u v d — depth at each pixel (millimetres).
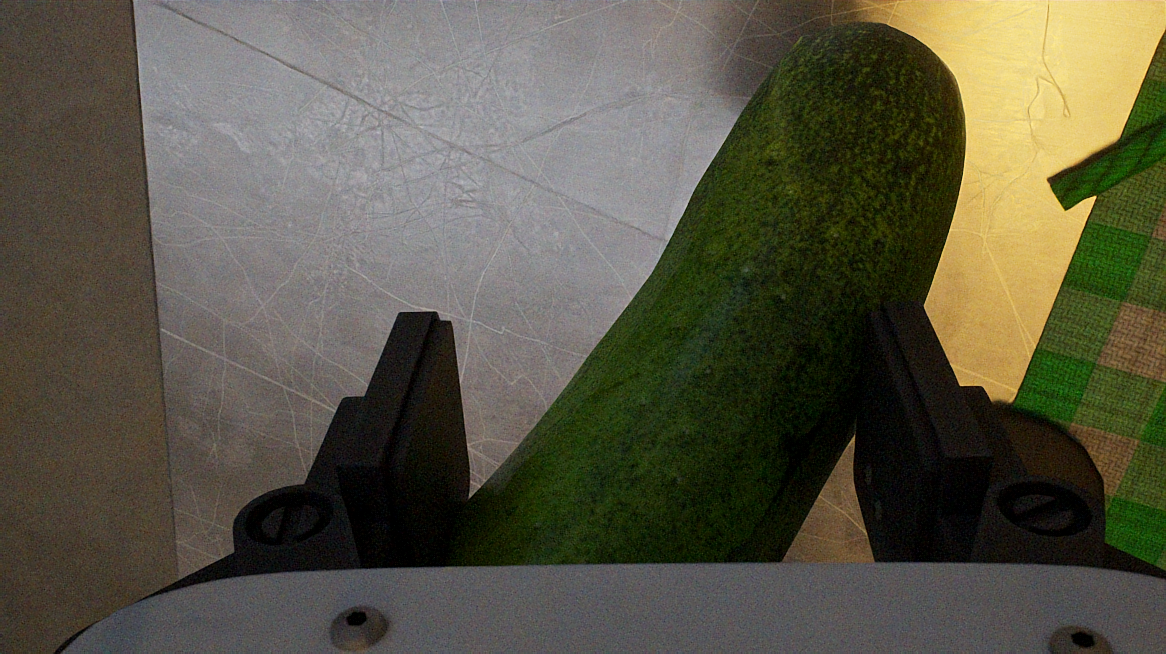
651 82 336
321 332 398
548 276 369
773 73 182
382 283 385
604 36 334
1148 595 86
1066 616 84
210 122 375
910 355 142
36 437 1635
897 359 144
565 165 353
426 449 141
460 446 165
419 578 91
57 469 1651
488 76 347
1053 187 315
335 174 372
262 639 86
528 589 89
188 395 423
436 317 160
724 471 153
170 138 381
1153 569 118
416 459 135
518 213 363
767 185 166
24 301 1540
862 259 160
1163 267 323
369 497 128
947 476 124
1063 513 118
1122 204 318
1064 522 117
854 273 160
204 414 425
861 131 166
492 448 401
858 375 162
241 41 361
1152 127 308
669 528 149
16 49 1386
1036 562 111
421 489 138
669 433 153
